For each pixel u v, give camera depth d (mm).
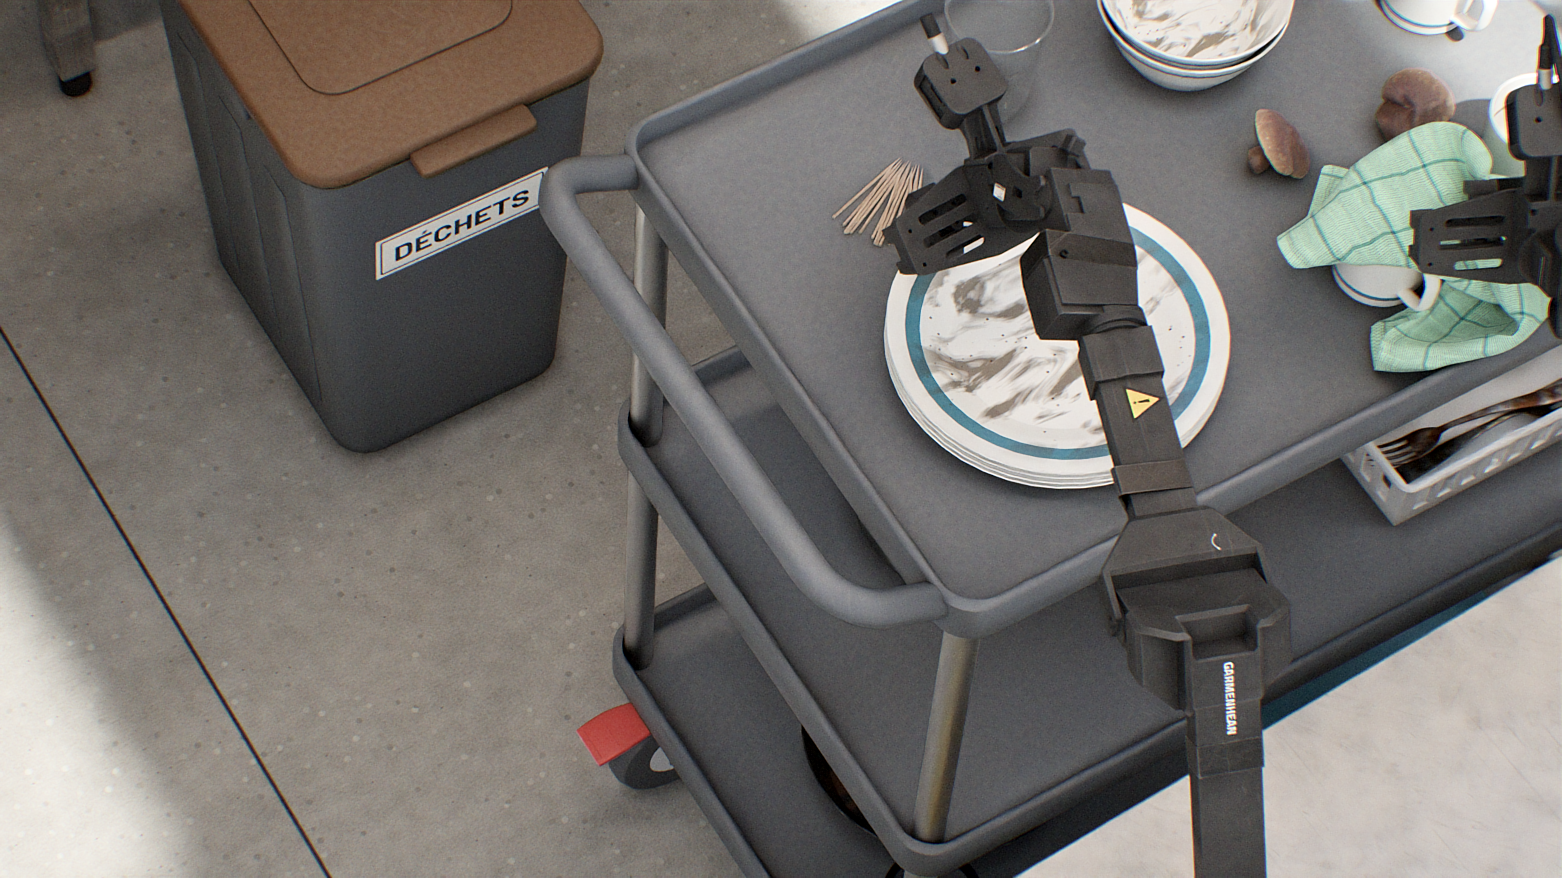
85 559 3718
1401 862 2783
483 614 3704
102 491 3757
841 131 2903
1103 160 2898
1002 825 2989
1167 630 2421
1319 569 3146
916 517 2735
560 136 3495
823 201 2870
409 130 3375
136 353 3839
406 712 3648
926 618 2667
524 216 3574
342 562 3727
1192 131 2915
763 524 2649
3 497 3749
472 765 3622
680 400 2696
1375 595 3135
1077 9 2970
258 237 3651
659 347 2713
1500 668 2867
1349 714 2842
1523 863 2786
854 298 2827
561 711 3654
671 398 2702
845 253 2847
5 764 3604
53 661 3661
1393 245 2755
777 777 3436
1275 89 2938
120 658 3665
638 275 2984
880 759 3042
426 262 3547
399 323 3609
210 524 3743
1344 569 3146
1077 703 3074
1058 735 3059
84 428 3793
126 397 3812
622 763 3539
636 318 2725
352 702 3651
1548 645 2878
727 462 2670
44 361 3830
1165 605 2462
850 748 3046
